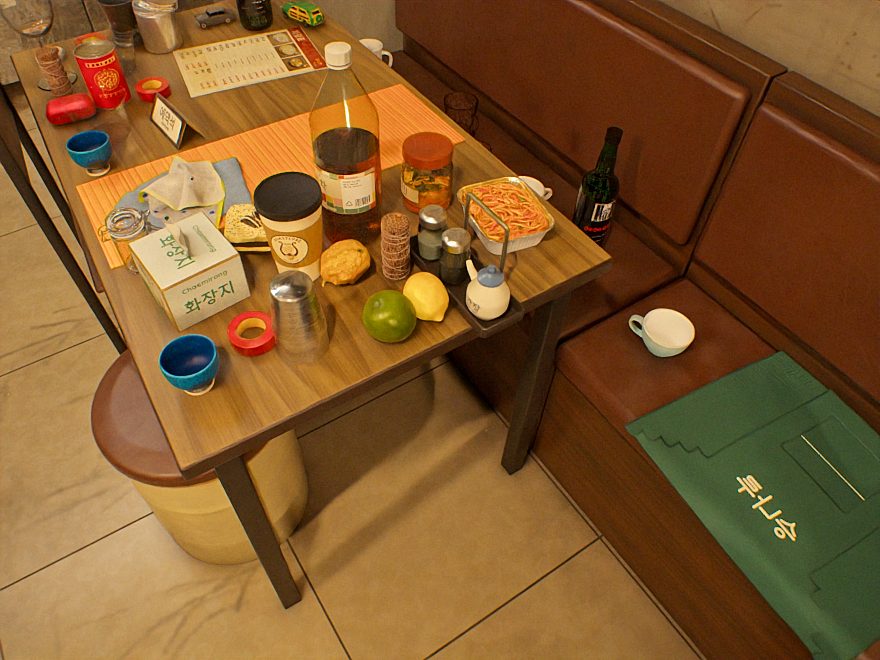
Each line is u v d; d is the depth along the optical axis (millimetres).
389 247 916
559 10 1325
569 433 1394
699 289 1344
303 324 812
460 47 1678
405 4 1817
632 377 1192
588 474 1397
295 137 1199
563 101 1431
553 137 1512
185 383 782
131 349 874
